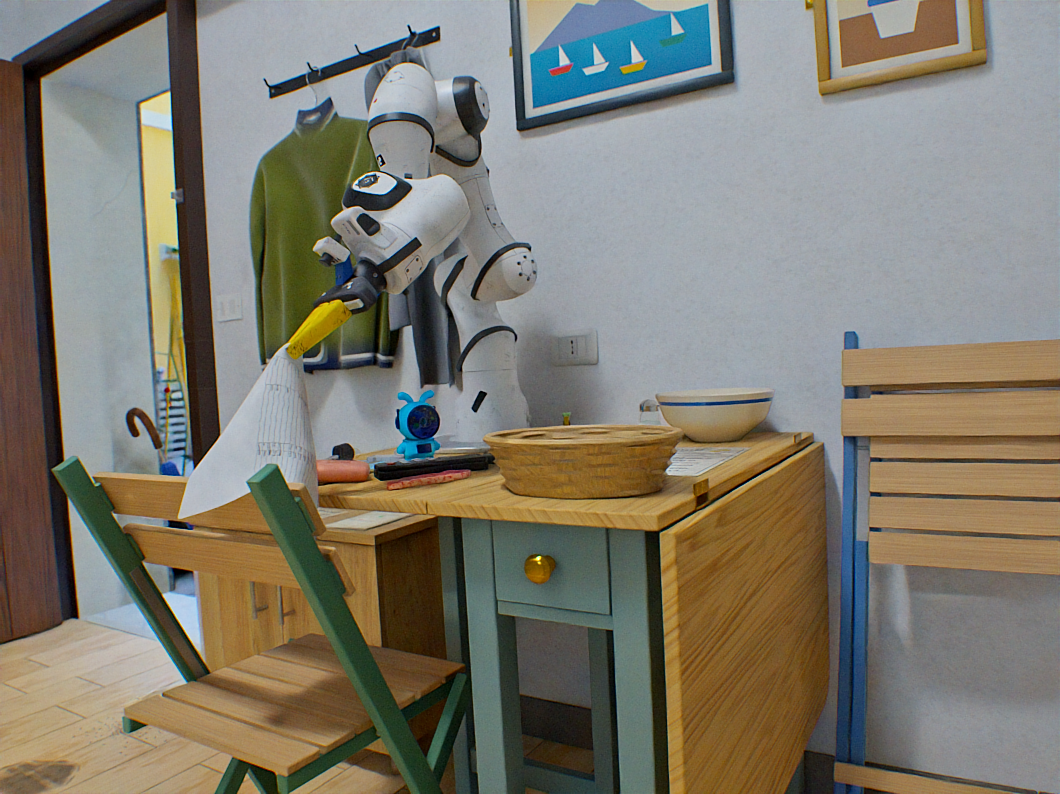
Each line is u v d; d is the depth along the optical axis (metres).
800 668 1.252
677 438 0.894
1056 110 1.223
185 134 2.303
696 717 0.820
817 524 1.385
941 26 1.295
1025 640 1.298
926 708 1.389
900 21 1.329
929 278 1.344
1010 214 1.271
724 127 1.516
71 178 2.952
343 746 0.946
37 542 2.781
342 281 1.003
